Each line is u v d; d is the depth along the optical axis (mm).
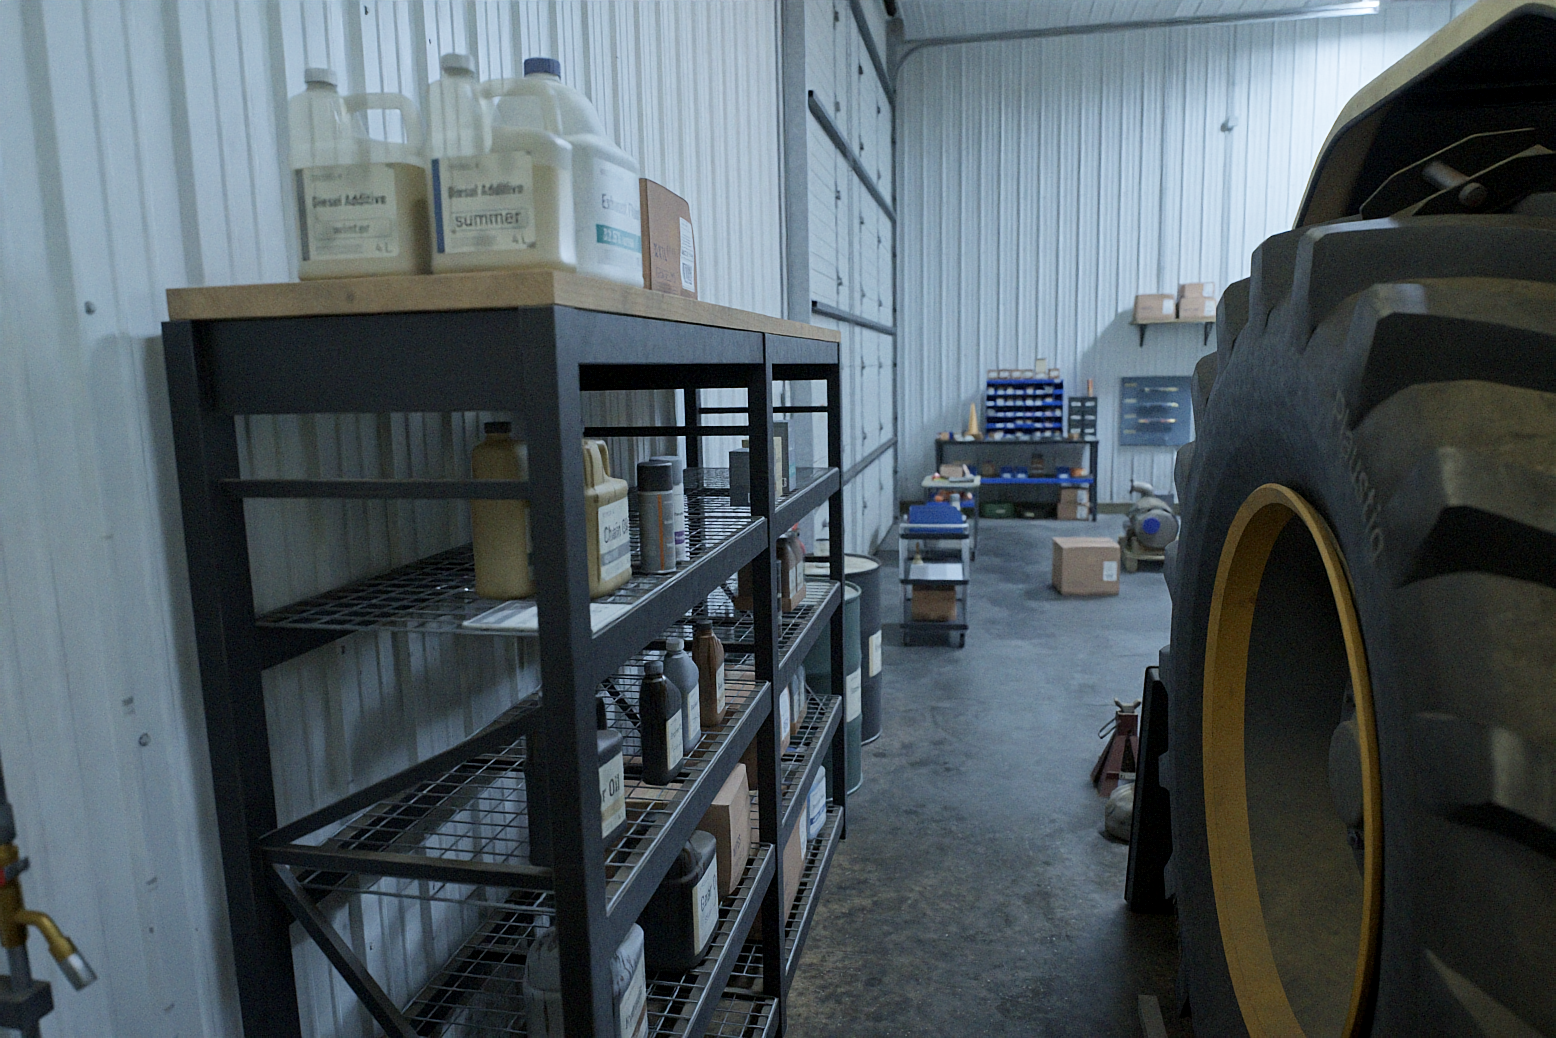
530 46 2590
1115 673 5921
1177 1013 2818
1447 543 1127
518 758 2089
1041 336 11949
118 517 1381
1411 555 1178
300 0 1729
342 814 1479
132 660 1406
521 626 1443
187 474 1415
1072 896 3457
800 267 5837
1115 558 7839
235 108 1586
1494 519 1064
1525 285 1357
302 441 1754
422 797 1978
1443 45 1634
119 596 1362
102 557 1340
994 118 11679
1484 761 995
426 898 1531
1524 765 969
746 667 3317
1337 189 2443
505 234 1290
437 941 2166
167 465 1464
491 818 2435
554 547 1314
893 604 7757
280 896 1527
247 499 1625
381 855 1488
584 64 2935
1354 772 1861
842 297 7508
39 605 1265
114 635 1357
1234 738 2445
